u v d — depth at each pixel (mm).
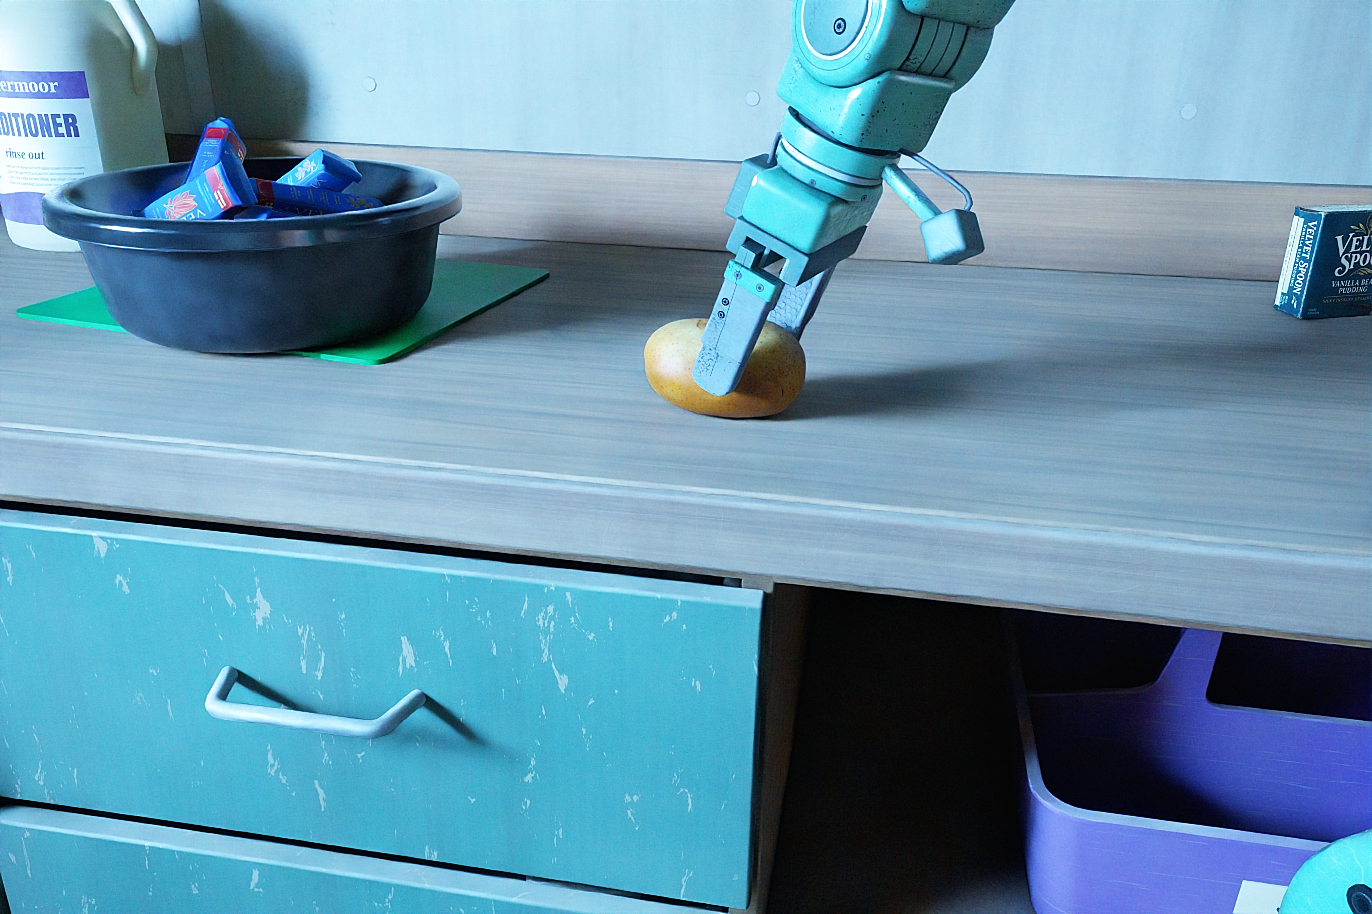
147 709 770
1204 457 682
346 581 698
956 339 897
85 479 694
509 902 773
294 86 1212
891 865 896
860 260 1143
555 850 748
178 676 753
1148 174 1083
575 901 771
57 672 772
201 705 759
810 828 932
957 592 610
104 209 877
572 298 994
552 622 680
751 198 632
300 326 805
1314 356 868
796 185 624
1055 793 932
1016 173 1094
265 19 1191
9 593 754
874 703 1093
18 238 1120
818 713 1077
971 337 903
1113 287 1055
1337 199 1041
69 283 1011
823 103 605
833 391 781
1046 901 828
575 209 1181
